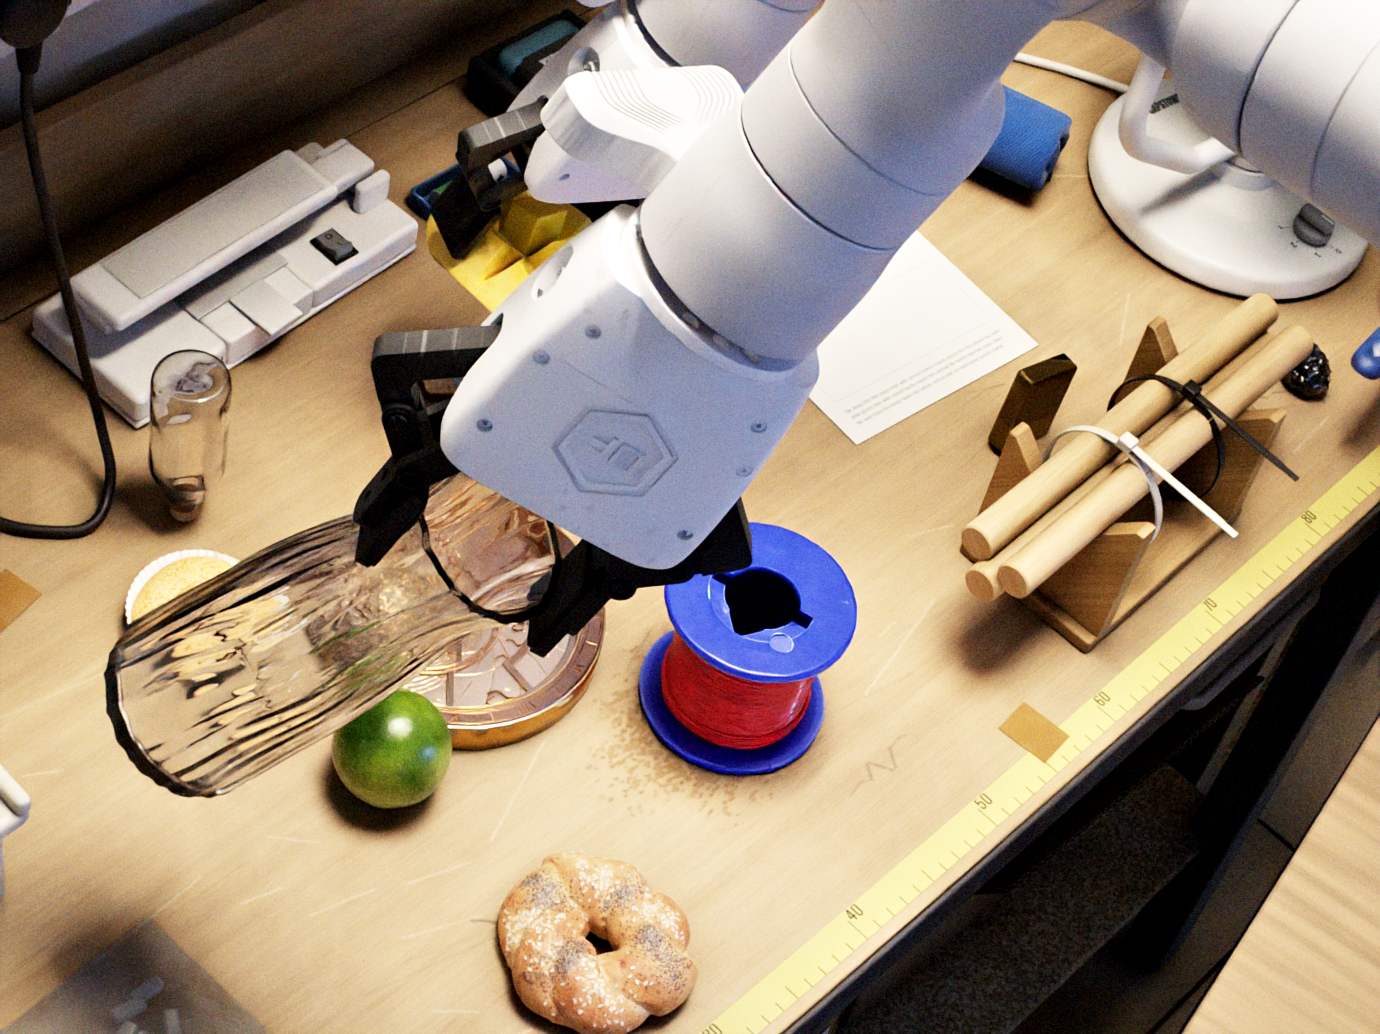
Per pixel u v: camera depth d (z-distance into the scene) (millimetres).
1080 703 1381
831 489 1446
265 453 1391
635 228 874
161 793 1246
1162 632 1423
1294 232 1618
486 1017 1201
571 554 985
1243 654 1558
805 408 1482
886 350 1521
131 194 1481
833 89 806
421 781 1234
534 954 1196
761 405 887
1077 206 1634
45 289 1438
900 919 1276
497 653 1321
